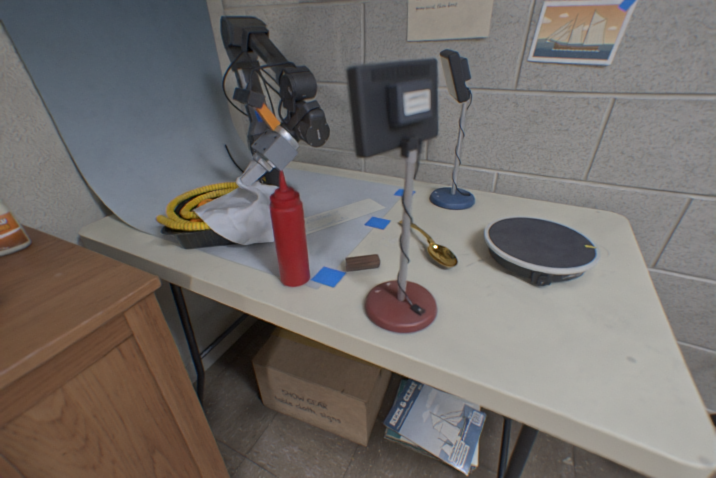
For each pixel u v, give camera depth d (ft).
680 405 1.369
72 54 2.471
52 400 1.613
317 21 3.178
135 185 2.919
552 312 1.808
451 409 3.769
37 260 2.043
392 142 1.369
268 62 2.415
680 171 2.514
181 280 2.242
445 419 3.674
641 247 2.852
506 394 1.419
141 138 3.003
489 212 2.803
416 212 2.828
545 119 2.727
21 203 2.471
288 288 2.024
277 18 3.340
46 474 1.675
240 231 2.283
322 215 2.804
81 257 2.059
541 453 3.525
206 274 2.158
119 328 1.788
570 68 2.510
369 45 3.070
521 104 2.752
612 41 2.338
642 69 2.350
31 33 2.275
